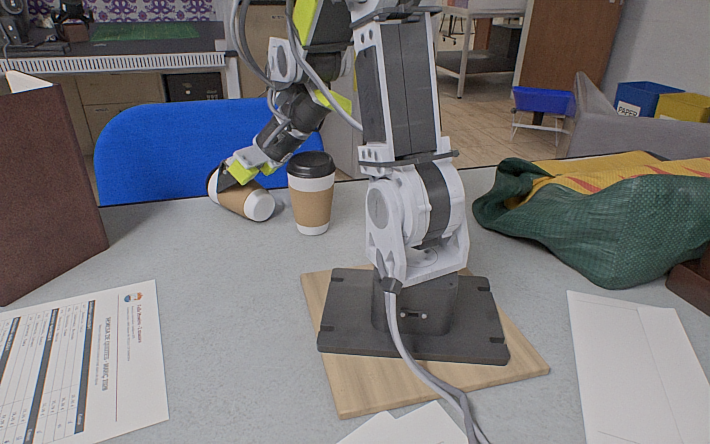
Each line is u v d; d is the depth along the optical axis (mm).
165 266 565
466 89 4620
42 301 503
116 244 608
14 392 395
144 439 358
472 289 500
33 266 513
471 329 444
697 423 372
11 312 485
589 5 3255
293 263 575
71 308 492
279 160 640
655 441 357
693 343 459
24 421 370
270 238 627
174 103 825
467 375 405
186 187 863
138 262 572
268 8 2734
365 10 371
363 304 475
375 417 378
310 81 552
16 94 458
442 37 7667
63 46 1546
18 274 499
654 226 489
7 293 493
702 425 370
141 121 802
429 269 418
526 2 3999
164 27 2271
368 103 394
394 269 409
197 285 532
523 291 531
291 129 593
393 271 406
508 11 3992
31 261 509
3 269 484
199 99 2945
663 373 417
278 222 666
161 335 459
